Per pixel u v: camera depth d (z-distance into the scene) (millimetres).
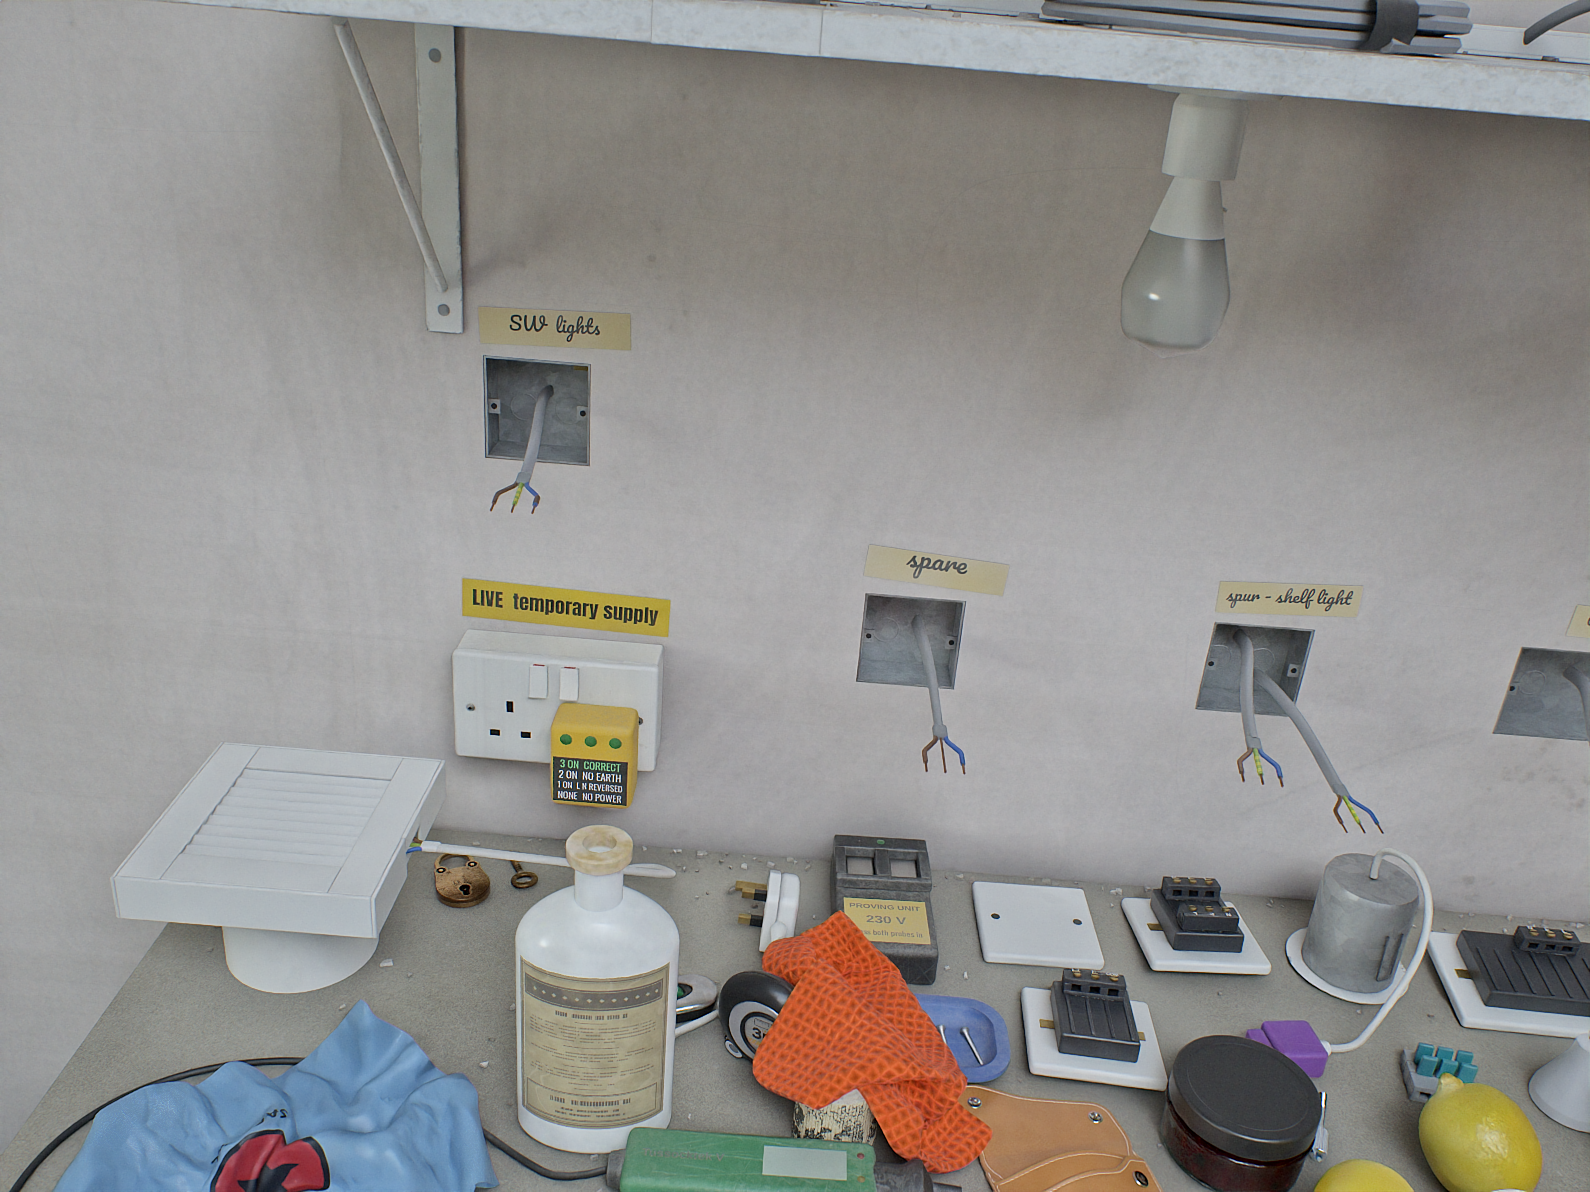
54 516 954
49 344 902
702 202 850
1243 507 924
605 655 958
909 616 1003
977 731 1004
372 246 868
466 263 871
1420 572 940
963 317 876
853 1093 765
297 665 998
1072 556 943
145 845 831
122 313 891
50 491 946
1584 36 780
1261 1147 756
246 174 852
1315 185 835
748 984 826
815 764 1020
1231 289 863
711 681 993
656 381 900
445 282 865
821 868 1039
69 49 824
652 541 948
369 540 954
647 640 981
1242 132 700
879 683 990
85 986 1133
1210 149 696
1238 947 954
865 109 824
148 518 952
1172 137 707
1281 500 921
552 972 719
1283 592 949
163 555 964
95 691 1013
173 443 928
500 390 940
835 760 1018
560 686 948
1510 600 947
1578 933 1038
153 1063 811
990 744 1008
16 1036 1158
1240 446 906
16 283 885
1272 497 920
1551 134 818
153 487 942
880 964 894
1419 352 876
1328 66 557
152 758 1036
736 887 963
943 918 995
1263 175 833
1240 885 1054
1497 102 561
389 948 919
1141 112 820
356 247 869
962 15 673
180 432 925
